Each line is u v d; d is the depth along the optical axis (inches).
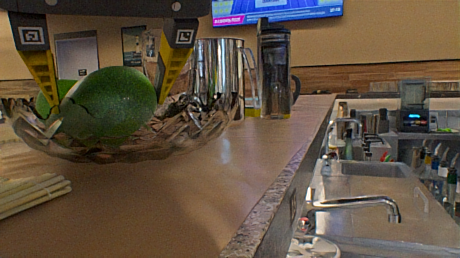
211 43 20.94
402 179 49.76
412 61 169.35
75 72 246.84
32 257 5.12
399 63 171.90
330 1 172.57
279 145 14.61
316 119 26.33
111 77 10.02
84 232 5.99
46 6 7.02
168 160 12.02
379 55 174.84
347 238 31.75
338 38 180.28
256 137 17.15
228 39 21.08
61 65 247.87
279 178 9.41
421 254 28.57
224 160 11.84
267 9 183.62
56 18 240.50
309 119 26.48
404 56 171.12
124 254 5.14
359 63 177.57
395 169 61.02
